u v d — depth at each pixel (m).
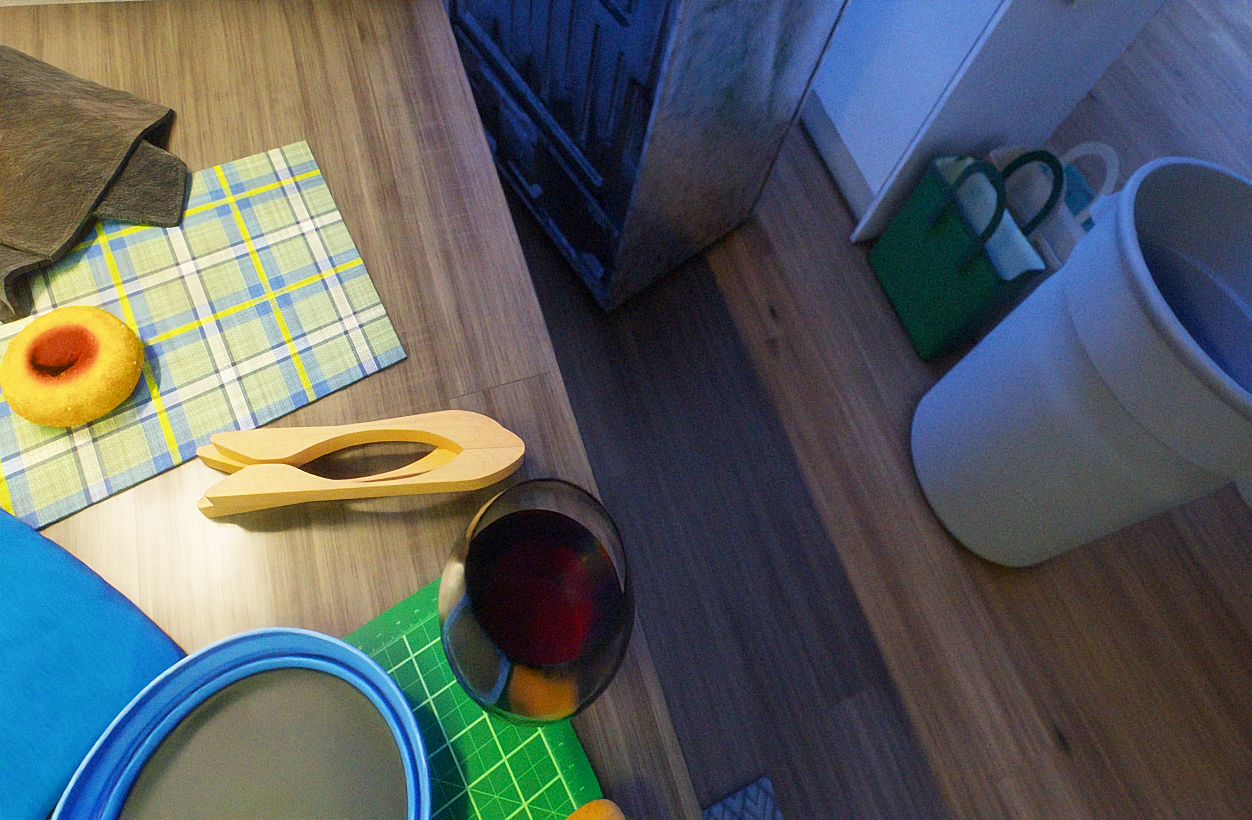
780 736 1.315
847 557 1.516
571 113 1.354
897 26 1.643
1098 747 1.457
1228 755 1.520
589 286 1.613
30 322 0.419
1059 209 1.572
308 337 0.456
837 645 1.422
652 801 0.385
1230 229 1.284
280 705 0.359
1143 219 1.320
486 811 0.363
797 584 1.461
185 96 0.522
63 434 0.395
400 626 0.392
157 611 0.370
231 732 0.348
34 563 0.354
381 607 0.397
